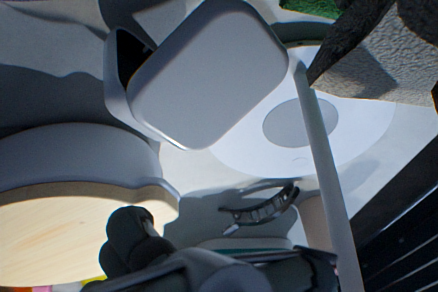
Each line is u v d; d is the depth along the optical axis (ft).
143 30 0.774
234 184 1.537
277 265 0.241
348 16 0.542
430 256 7.238
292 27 0.832
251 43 0.597
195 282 0.192
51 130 0.948
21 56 0.757
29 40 0.723
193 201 1.622
